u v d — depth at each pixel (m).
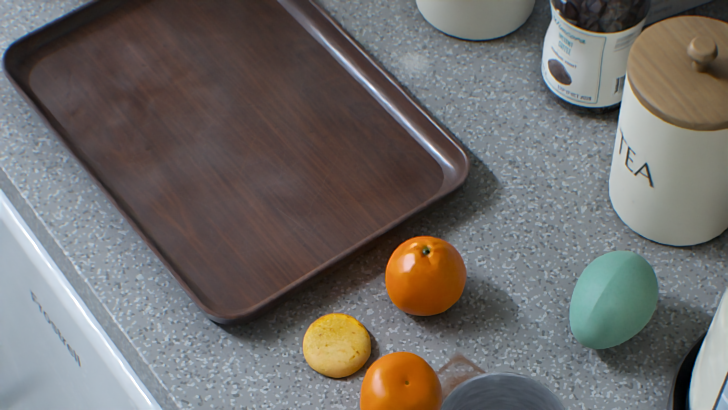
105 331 1.337
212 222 1.347
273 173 1.376
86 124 1.399
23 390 1.719
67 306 1.395
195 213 1.351
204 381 1.271
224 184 1.368
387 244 1.346
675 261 1.345
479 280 1.329
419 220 1.360
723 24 1.296
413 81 1.442
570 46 1.377
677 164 1.280
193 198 1.359
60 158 1.385
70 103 1.411
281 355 1.286
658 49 1.280
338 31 1.443
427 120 1.392
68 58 1.439
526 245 1.349
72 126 1.398
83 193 1.366
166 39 1.454
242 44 1.453
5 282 1.551
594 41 1.359
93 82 1.425
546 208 1.370
